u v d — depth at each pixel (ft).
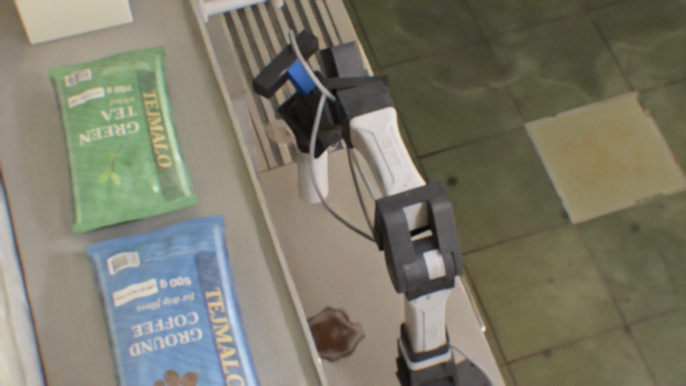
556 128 10.992
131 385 3.652
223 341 3.706
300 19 8.314
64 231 4.137
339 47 6.150
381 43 11.556
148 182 4.065
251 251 4.074
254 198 4.179
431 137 10.990
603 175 10.721
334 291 7.034
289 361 3.865
